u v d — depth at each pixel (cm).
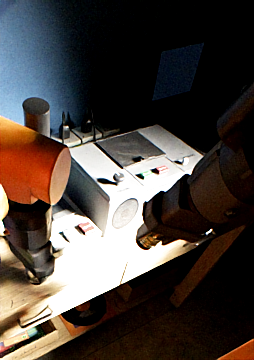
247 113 18.6
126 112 76.5
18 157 24.8
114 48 66.5
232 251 175.1
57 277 54.7
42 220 33.2
